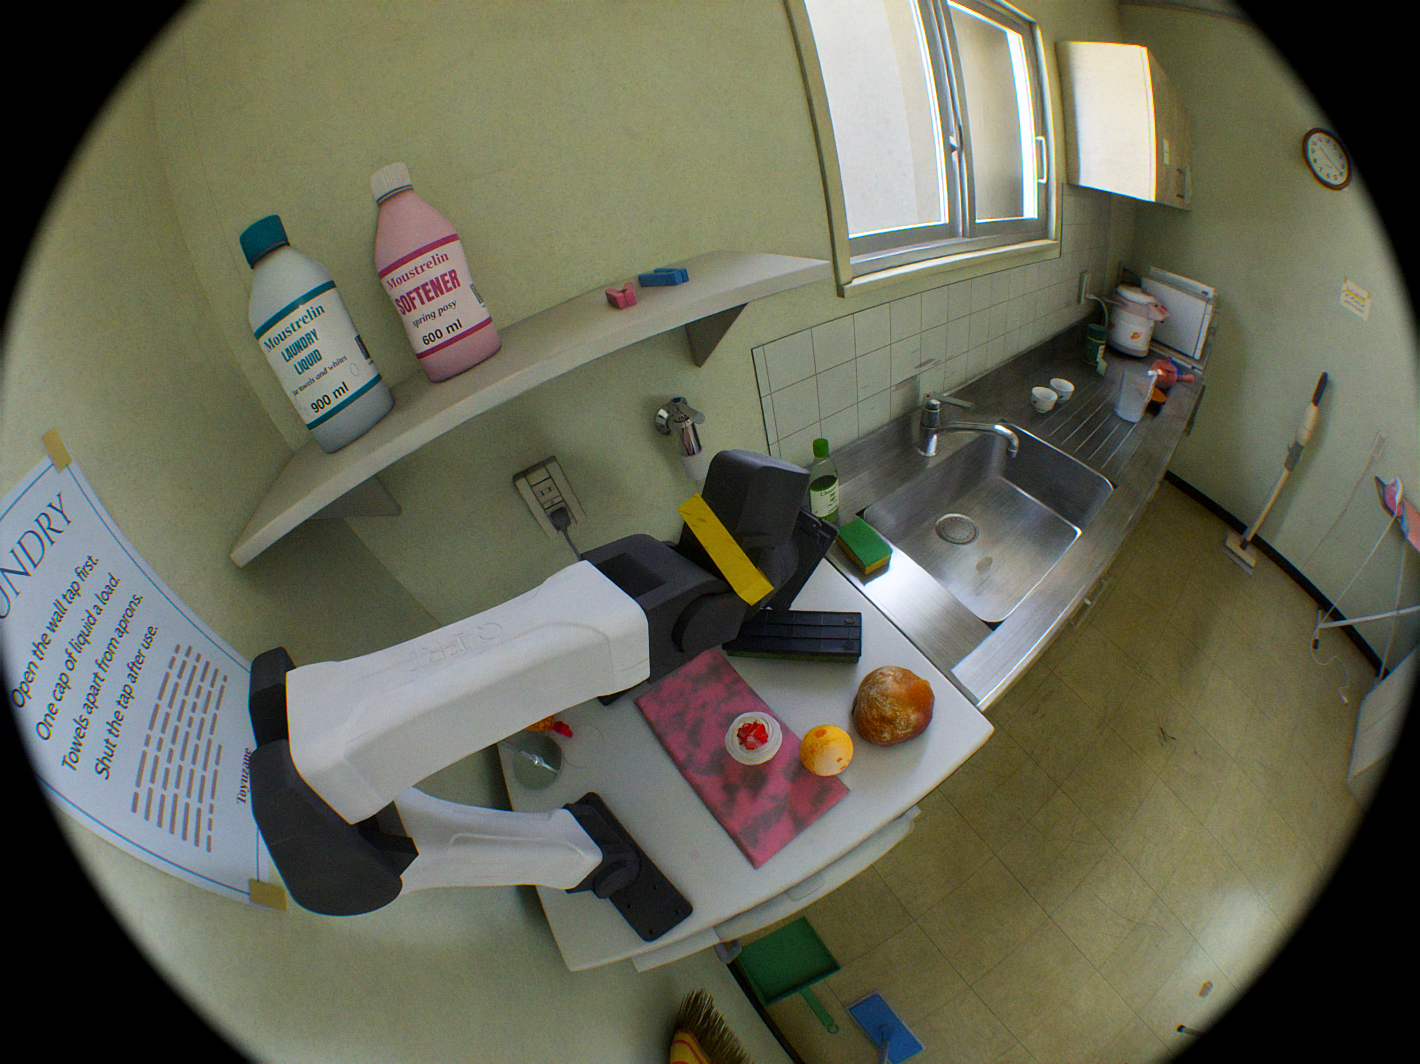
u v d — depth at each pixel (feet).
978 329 2.941
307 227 0.930
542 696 0.611
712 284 1.225
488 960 0.776
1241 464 3.418
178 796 0.264
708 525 0.885
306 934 0.333
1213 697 2.498
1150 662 3.272
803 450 2.719
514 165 1.221
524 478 1.897
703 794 1.434
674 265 1.667
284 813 0.255
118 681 0.238
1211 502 4.171
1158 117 1.300
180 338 0.645
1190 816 1.769
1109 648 3.656
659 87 1.246
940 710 1.468
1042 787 2.910
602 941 1.010
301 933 0.323
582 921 1.077
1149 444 2.505
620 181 1.441
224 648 0.629
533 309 1.588
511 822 0.782
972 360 3.105
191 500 0.660
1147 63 0.931
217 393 0.854
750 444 2.517
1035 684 3.753
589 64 1.077
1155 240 3.453
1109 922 1.496
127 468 0.406
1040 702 3.581
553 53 0.991
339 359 0.917
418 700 0.461
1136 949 1.075
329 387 0.920
